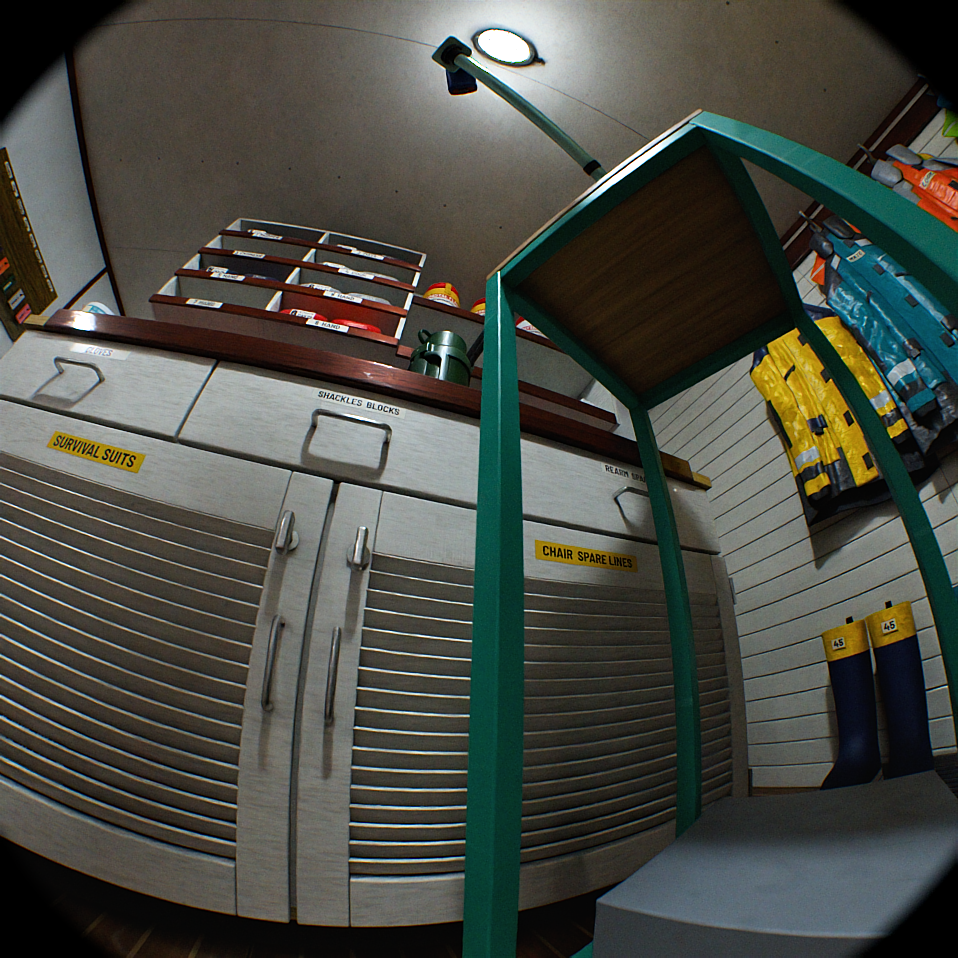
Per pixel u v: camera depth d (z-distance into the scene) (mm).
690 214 355
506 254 1393
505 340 386
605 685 495
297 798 290
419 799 341
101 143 680
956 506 445
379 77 780
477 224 1292
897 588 566
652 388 627
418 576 484
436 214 1266
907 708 365
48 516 293
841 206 128
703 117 235
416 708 400
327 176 1107
